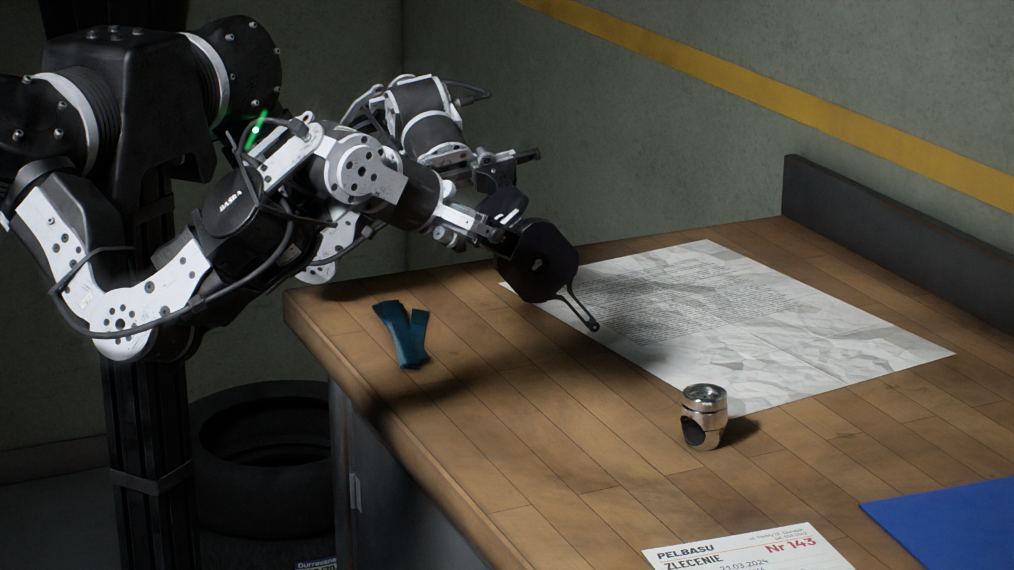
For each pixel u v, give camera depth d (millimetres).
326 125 1275
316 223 1290
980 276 1733
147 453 1609
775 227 2034
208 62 1564
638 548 1288
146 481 1620
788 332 1709
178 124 1516
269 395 3147
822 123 2004
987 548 1279
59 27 2948
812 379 1595
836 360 1639
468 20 3003
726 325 1727
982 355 1653
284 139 1283
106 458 3368
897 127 1867
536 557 1274
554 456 1440
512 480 1397
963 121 1757
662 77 2361
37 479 3318
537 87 2766
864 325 1728
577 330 1715
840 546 1290
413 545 1666
